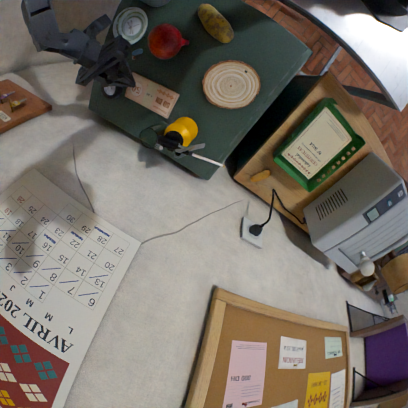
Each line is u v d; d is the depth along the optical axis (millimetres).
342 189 475
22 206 216
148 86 354
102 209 321
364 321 588
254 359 251
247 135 849
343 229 421
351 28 164
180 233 389
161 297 277
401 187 273
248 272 416
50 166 300
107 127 478
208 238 422
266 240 540
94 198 325
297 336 333
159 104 380
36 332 130
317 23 202
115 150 438
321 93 368
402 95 193
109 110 422
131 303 244
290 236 643
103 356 166
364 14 122
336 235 444
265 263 469
